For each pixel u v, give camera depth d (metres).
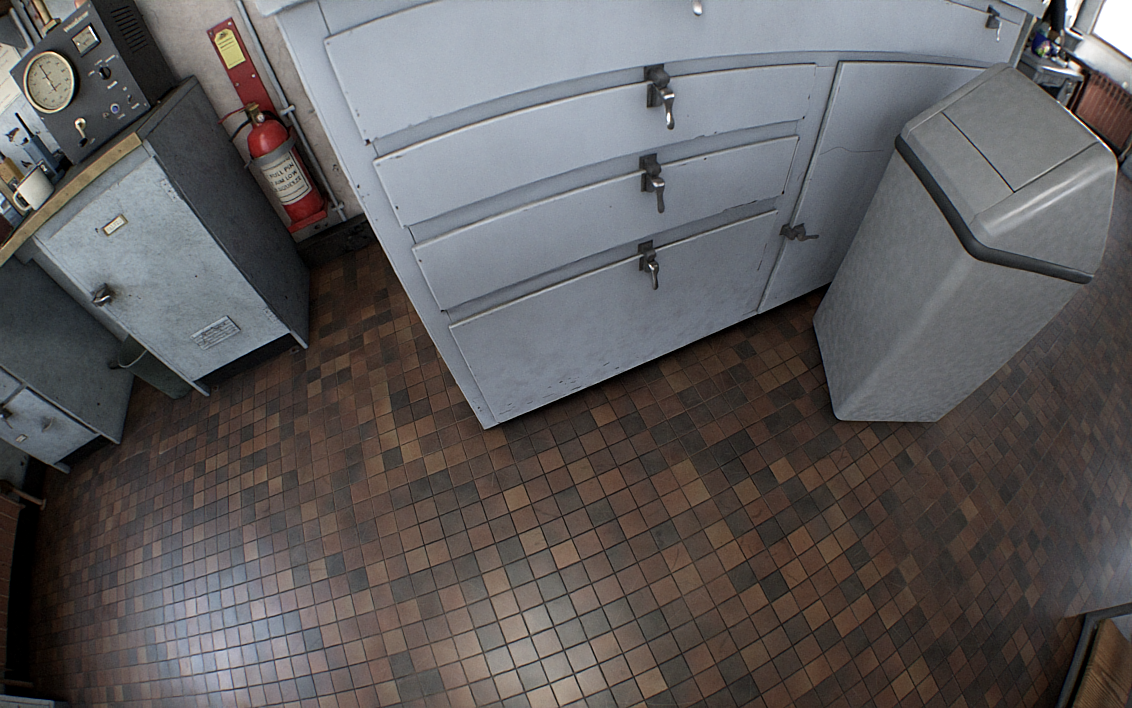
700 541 0.873
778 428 0.993
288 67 0.981
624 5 0.381
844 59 0.528
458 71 0.385
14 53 0.415
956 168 0.499
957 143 0.502
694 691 0.700
